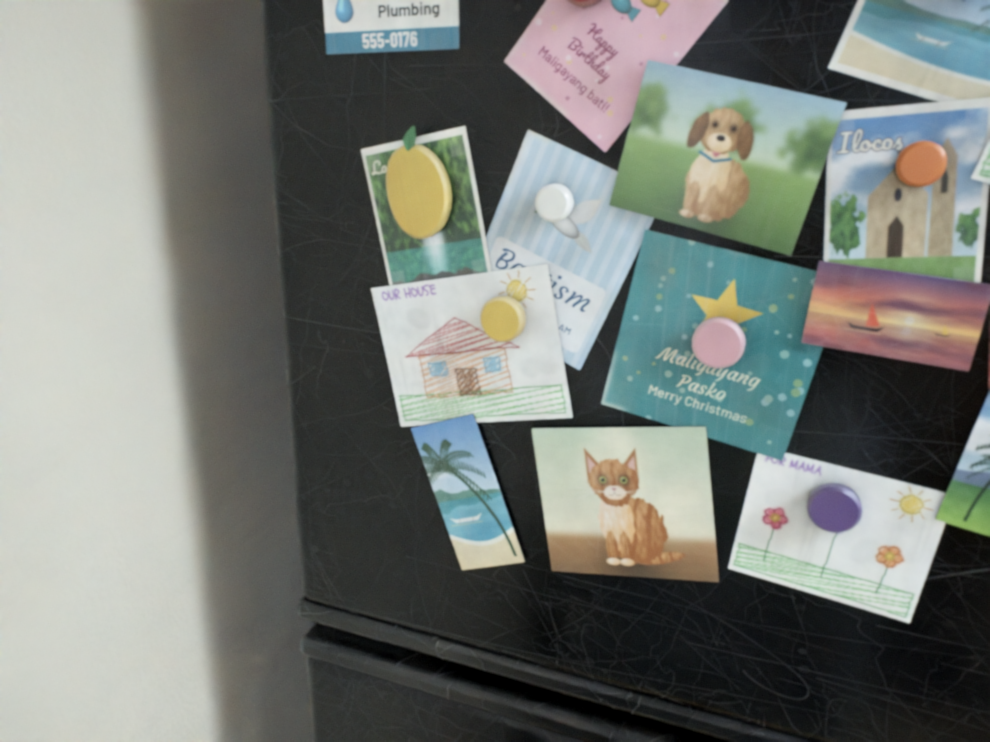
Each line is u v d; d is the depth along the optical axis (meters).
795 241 0.348
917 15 0.310
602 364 0.402
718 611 0.416
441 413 0.445
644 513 0.414
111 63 0.475
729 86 0.340
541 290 0.401
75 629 0.505
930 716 0.389
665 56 0.349
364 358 0.457
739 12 0.334
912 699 0.390
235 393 0.621
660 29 0.347
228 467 0.625
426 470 0.459
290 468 0.704
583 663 0.459
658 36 0.348
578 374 0.409
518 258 0.403
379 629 0.512
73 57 0.451
